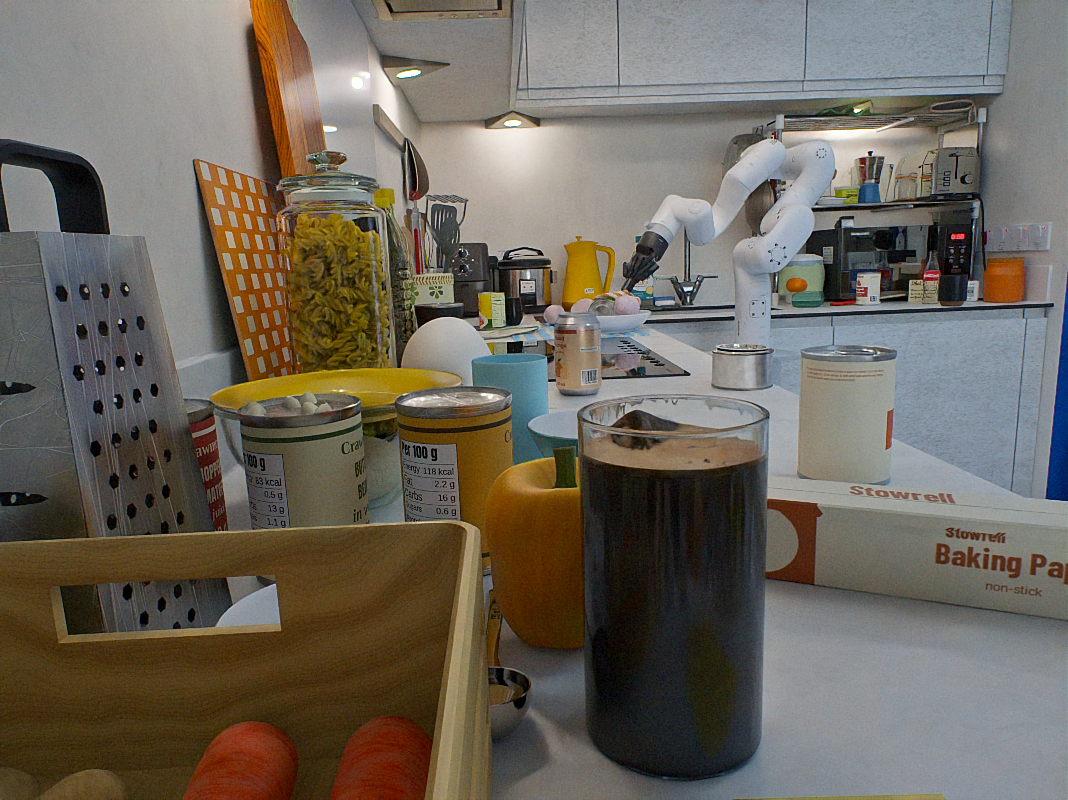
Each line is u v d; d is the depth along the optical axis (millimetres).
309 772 276
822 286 2698
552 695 333
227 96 795
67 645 269
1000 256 2557
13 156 300
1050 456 2366
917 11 2432
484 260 2610
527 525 341
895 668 344
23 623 267
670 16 2403
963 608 398
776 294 2654
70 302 302
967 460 2423
